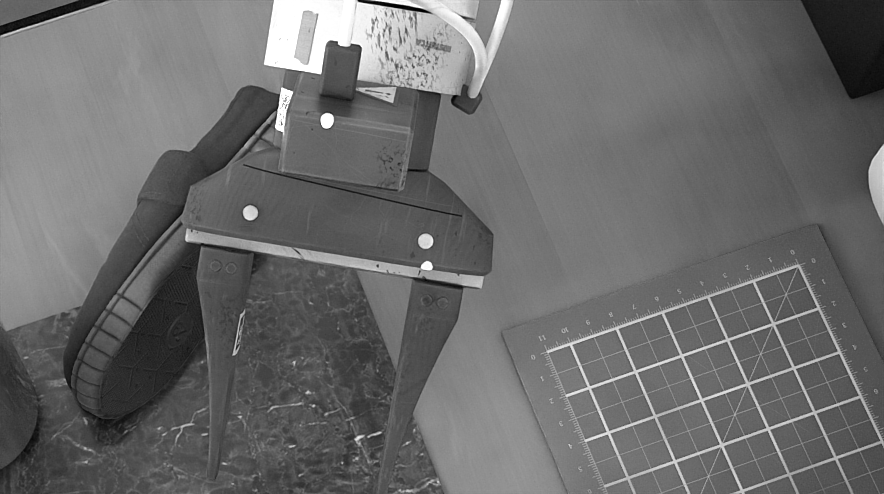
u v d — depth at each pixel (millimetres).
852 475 924
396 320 957
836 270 956
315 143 602
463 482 931
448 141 986
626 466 928
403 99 621
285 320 958
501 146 984
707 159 979
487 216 973
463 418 940
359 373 948
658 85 992
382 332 955
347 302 960
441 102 993
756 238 965
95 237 975
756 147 980
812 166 976
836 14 965
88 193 983
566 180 977
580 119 988
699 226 968
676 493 923
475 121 989
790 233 962
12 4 1734
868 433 930
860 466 925
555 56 999
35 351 956
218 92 998
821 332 946
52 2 1755
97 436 942
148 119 994
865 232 964
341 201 679
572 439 933
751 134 982
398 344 953
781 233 965
